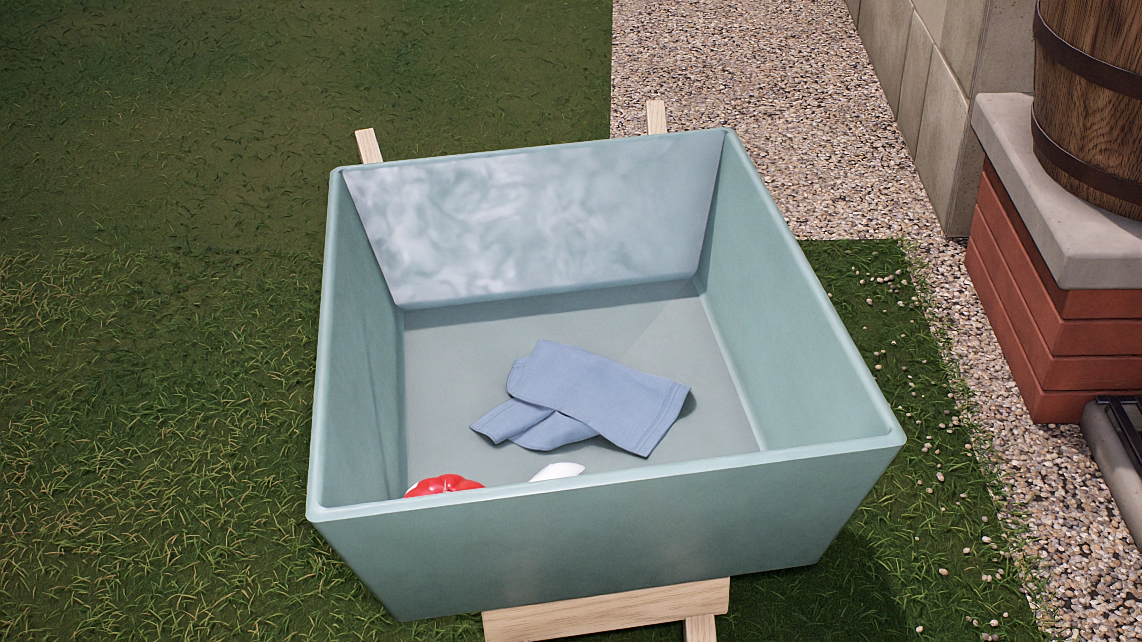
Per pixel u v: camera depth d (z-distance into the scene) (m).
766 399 1.351
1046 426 1.857
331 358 1.186
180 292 2.267
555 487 1.017
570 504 1.038
